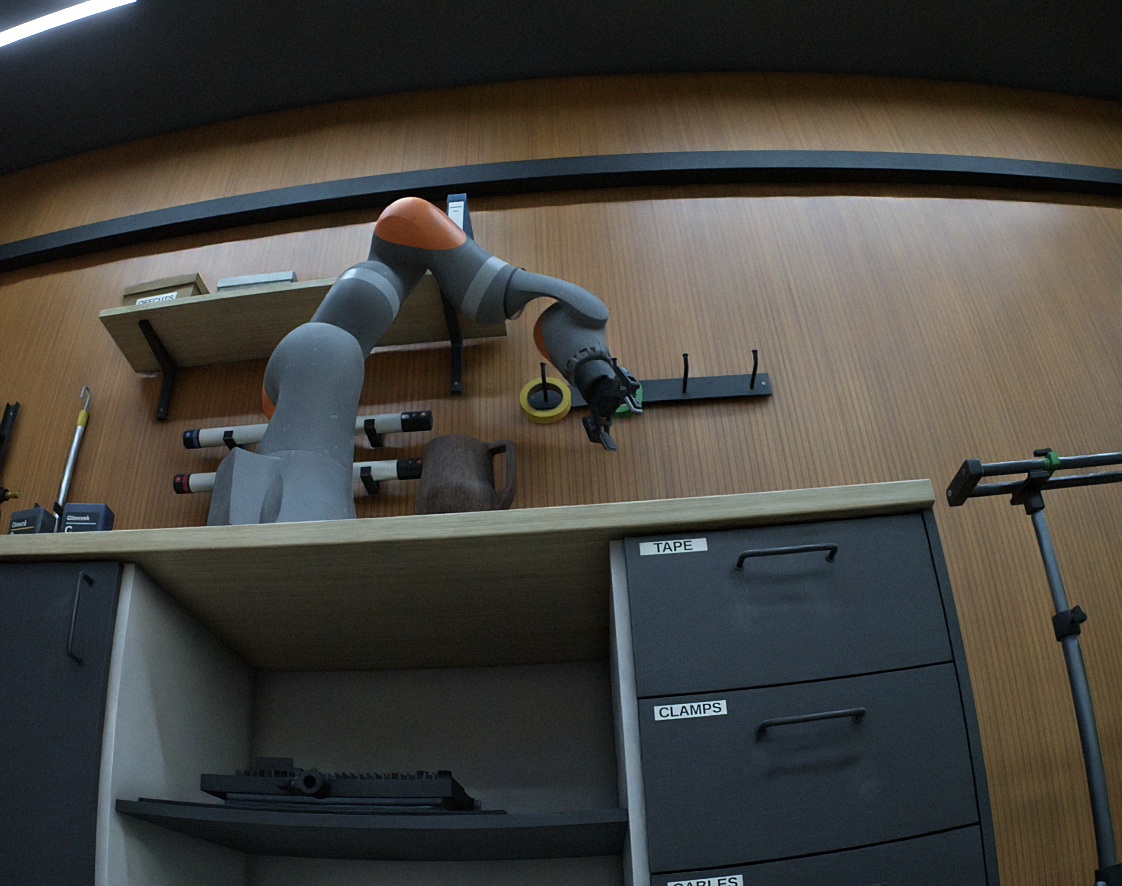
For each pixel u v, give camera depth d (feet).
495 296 5.611
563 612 4.710
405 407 6.687
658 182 7.779
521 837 3.716
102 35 7.558
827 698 3.455
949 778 3.222
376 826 3.384
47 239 7.853
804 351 6.771
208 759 4.561
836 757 3.322
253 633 4.881
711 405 6.553
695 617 3.682
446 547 3.947
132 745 3.704
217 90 8.491
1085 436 6.233
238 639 4.973
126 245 7.908
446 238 5.582
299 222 7.851
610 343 6.895
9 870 3.113
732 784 3.301
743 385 6.552
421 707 5.374
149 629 4.078
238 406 6.790
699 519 3.846
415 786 3.763
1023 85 8.641
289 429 4.436
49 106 8.212
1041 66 8.358
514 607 4.615
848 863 3.086
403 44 8.283
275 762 4.042
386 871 4.828
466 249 5.637
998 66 8.443
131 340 6.608
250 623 4.737
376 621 4.732
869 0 7.845
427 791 3.749
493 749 5.216
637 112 8.411
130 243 7.893
